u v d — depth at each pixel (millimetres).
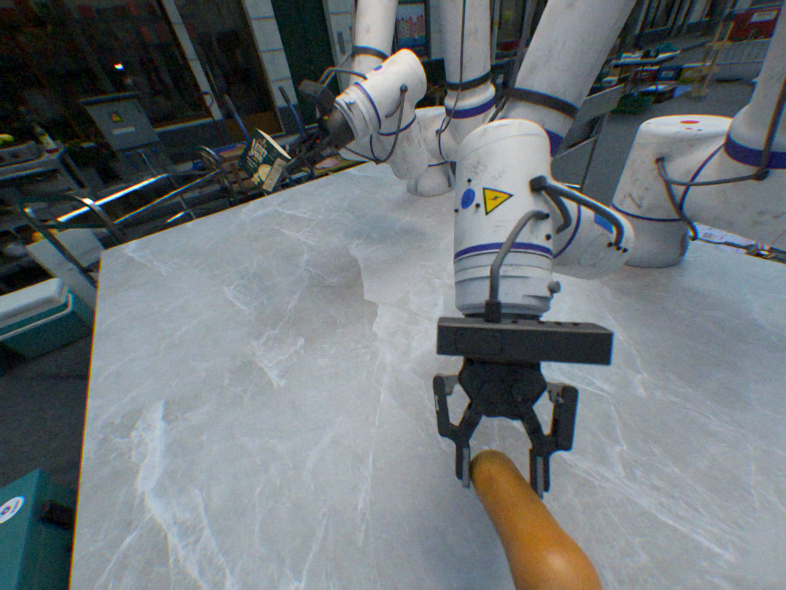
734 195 493
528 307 269
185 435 498
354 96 600
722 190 510
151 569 364
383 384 530
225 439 484
